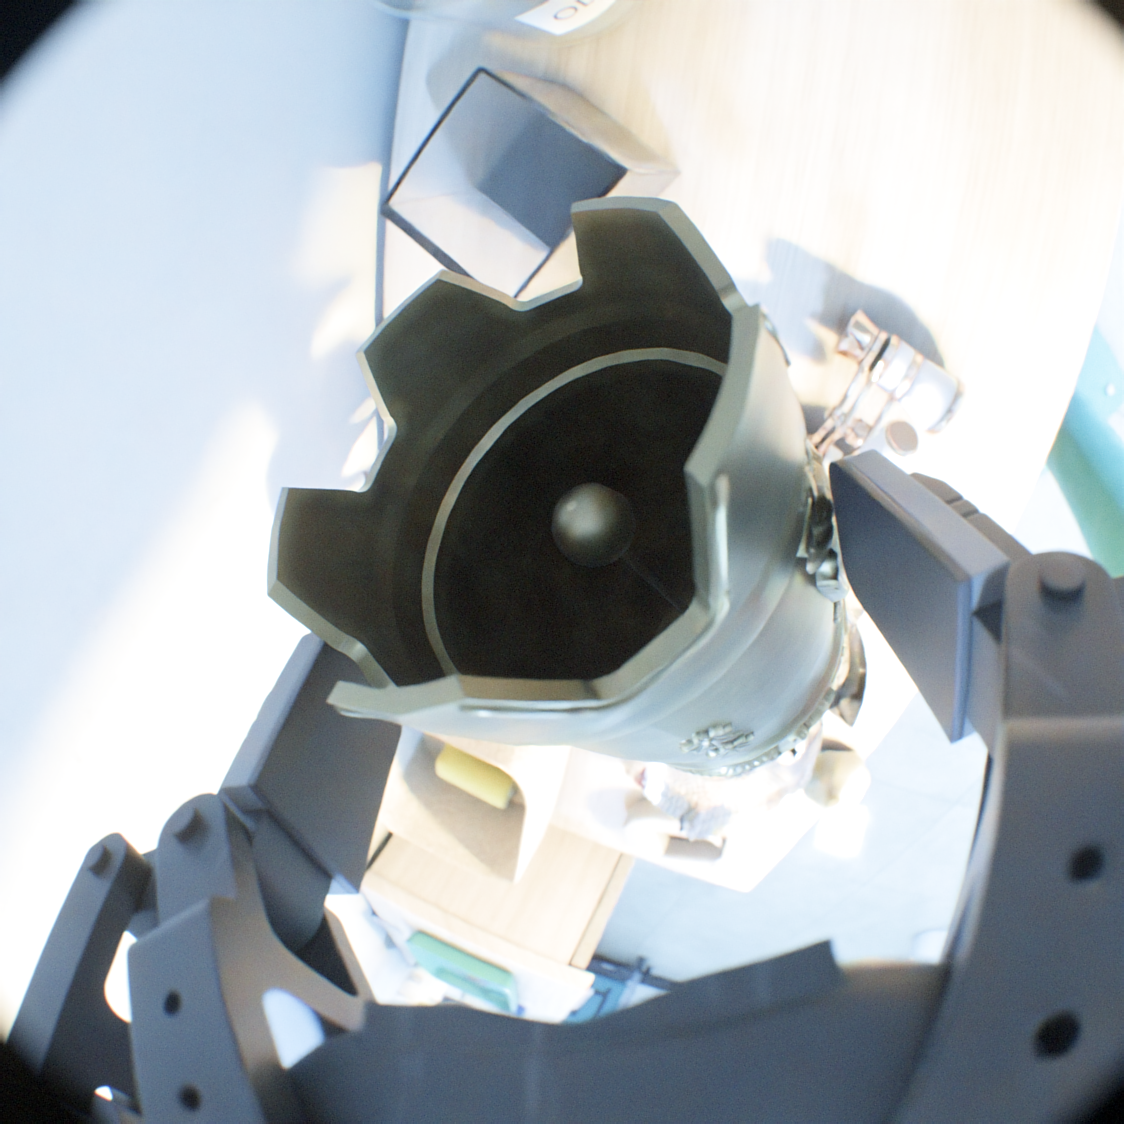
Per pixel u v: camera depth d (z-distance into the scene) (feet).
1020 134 0.499
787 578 0.238
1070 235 0.550
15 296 0.381
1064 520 3.096
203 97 0.491
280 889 0.181
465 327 0.338
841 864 5.996
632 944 9.615
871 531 0.232
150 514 0.755
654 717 0.240
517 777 1.230
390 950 2.458
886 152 0.625
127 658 0.765
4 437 0.441
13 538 0.494
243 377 0.860
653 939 9.117
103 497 0.649
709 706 0.268
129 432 0.664
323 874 0.211
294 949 0.180
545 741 0.230
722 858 1.582
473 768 1.670
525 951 1.738
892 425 0.613
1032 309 0.653
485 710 0.177
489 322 0.338
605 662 0.487
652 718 0.240
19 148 0.273
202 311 0.714
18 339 0.413
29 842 0.534
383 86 0.802
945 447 0.844
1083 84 0.378
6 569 0.490
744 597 0.207
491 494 0.399
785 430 0.198
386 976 2.504
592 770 1.678
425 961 2.097
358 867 0.229
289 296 0.883
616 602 0.505
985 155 0.552
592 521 0.303
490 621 0.392
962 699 0.179
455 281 0.316
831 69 0.576
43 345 0.457
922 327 0.759
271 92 0.596
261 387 0.911
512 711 0.182
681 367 0.334
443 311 0.327
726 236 0.805
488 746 1.244
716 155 0.732
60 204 0.381
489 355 0.354
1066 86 0.400
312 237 0.865
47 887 0.560
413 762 1.838
